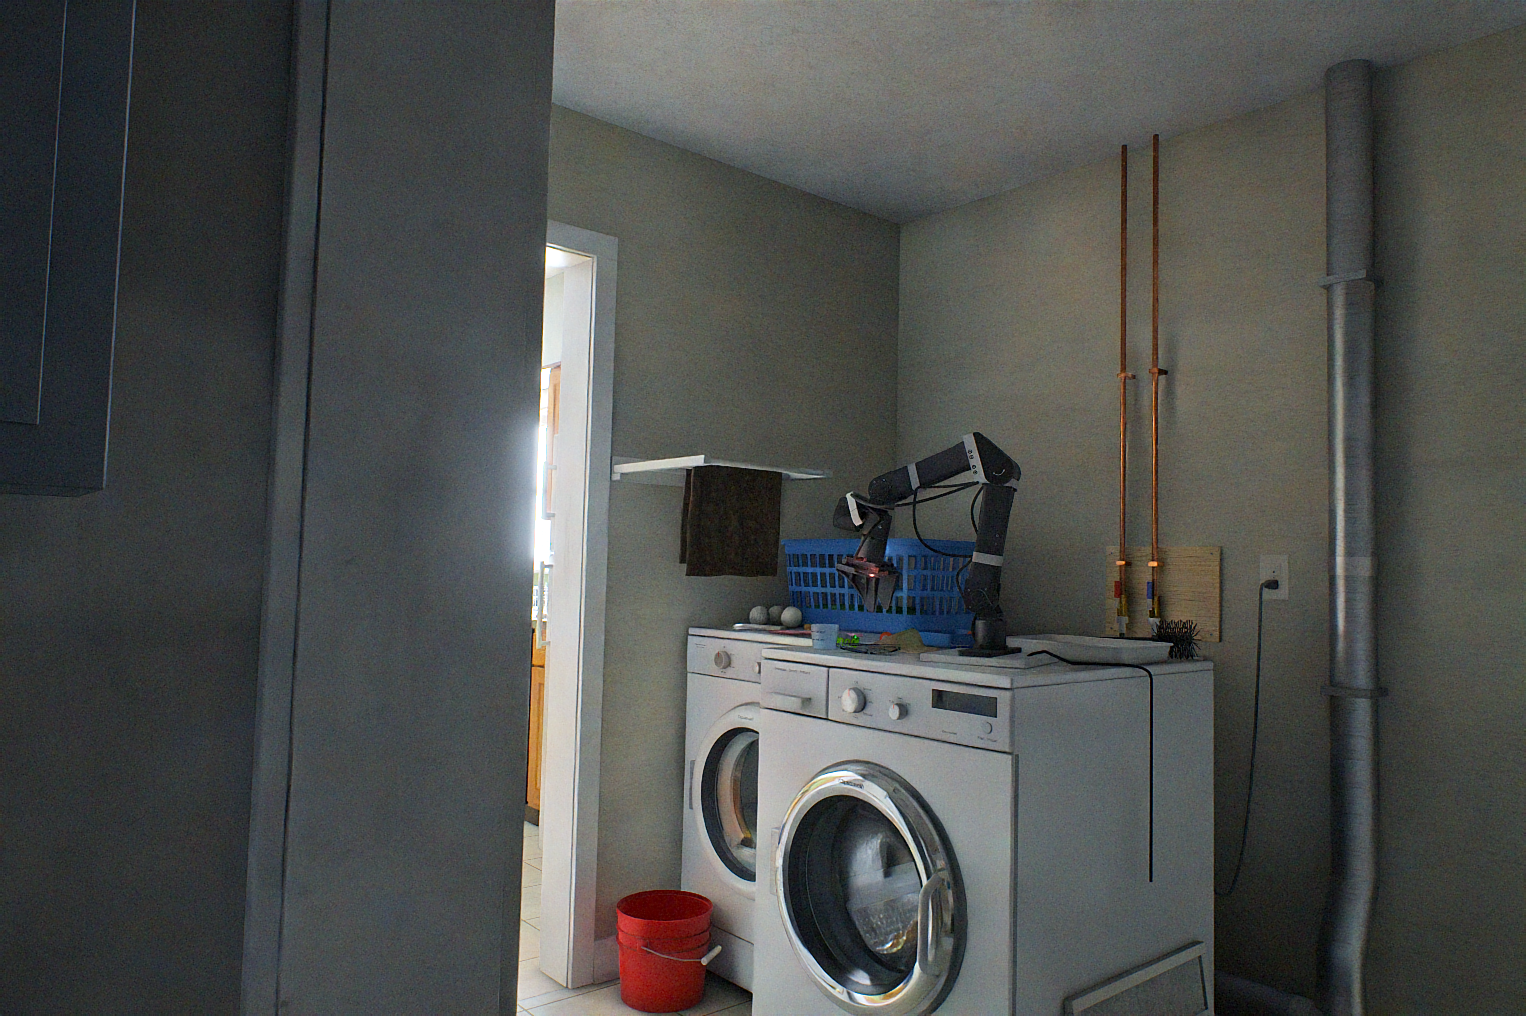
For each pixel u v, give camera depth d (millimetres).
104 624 604
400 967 691
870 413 3632
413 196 712
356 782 675
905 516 3663
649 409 3021
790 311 3397
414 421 708
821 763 2137
